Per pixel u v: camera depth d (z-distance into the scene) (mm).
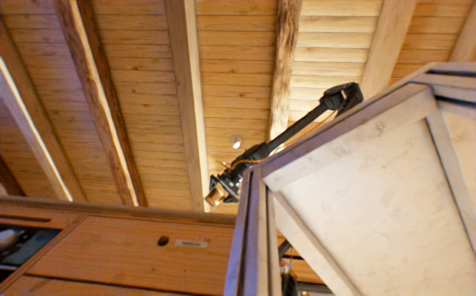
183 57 1325
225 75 1540
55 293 333
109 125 1638
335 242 400
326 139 268
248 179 320
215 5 1337
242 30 1389
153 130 1826
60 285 345
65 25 1315
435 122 254
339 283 401
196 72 1462
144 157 1977
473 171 261
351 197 344
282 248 983
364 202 347
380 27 1252
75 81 1677
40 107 1795
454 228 355
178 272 370
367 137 253
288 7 1170
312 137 300
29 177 2259
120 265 380
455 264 397
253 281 161
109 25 1454
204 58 1497
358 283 455
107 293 335
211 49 1464
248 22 1364
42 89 1739
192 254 405
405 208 345
